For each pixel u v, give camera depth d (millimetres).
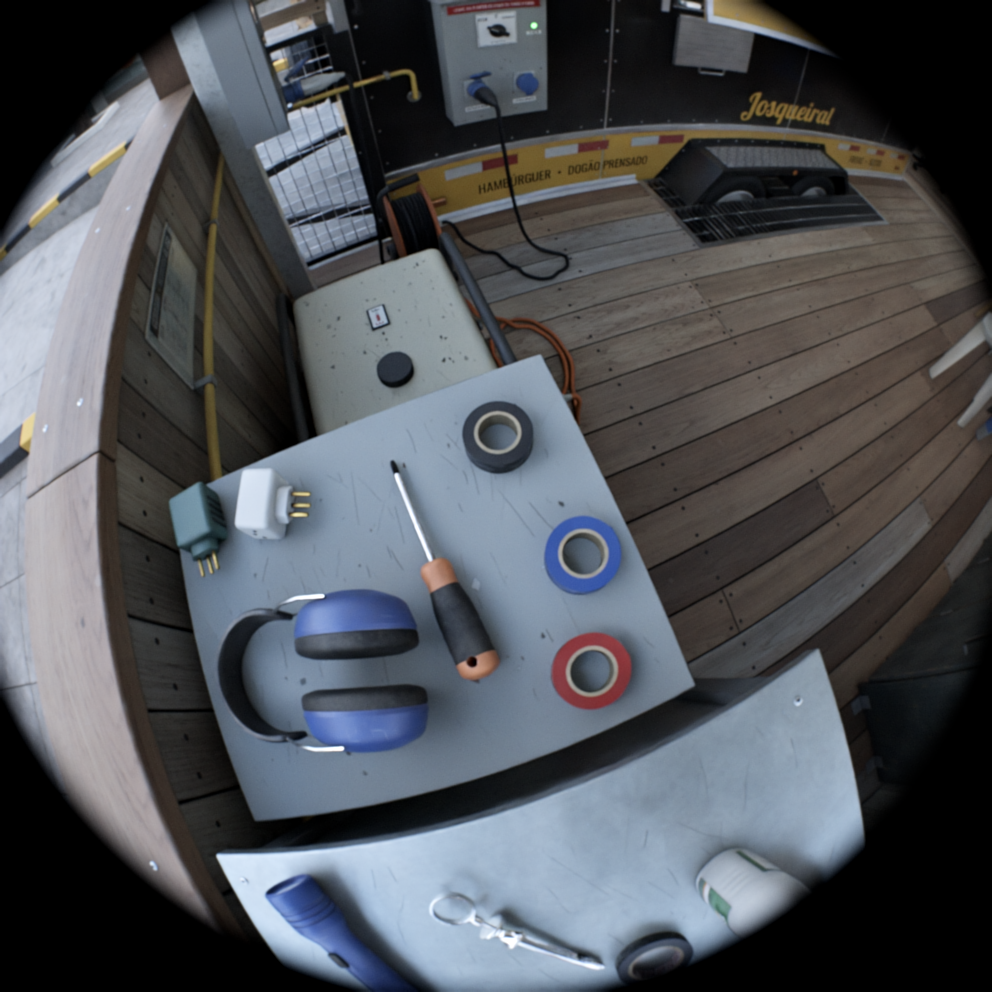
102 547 335
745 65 1326
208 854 274
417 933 220
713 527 1308
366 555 420
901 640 1083
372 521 432
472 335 953
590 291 1657
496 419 452
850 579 1196
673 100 1533
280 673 381
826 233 1800
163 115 769
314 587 411
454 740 355
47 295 2679
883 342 1533
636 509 1346
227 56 659
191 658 440
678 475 1376
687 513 1330
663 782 263
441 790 499
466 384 480
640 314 1607
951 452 1314
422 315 980
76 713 269
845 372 1499
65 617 305
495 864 247
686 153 1826
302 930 188
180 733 352
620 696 360
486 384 478
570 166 1786
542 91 1316
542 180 1820
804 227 1826
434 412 470
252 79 752
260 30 712
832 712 263
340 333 978
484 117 1366
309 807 331
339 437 467
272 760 348
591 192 1893
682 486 1362
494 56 1141
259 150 3146
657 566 1280
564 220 1818
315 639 318
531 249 1755
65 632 299
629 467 1402
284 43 921
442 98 1330
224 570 421
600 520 400
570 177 1844
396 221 1458
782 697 275
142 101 3958
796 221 1829
